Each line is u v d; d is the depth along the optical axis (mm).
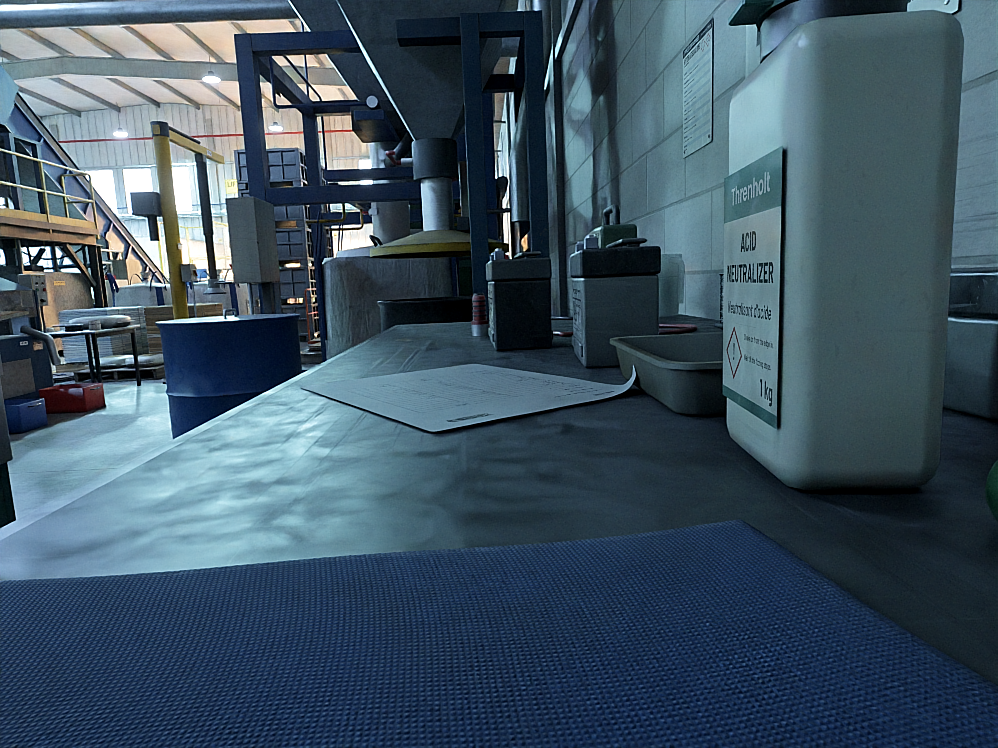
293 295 12023
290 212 11838
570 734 138
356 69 4203
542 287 899
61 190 12007
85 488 336
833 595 191
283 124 25318
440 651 172
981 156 718
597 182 2977
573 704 148
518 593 201
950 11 749
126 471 365
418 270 4214
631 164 2318
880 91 248
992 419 394
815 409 268
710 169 1545
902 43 245
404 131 4400
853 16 251
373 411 501
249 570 225
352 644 177
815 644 167
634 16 2182
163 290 9921
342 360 878
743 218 314
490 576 213
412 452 380
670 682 154
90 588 216
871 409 266
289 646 177
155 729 146
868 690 148
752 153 299
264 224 3638
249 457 385
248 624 190
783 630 174
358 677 162
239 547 250
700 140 1592
